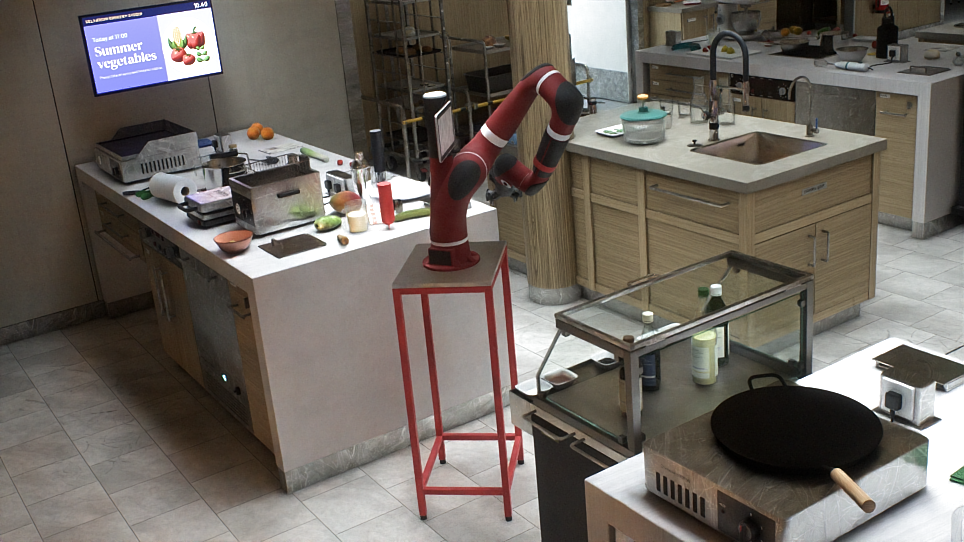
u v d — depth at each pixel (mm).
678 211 5048
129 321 6264
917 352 2832
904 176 6319
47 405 5283
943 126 6142
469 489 3940
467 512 4038
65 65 5938
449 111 3767
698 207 4927
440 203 3731
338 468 4383
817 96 6704
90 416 5121
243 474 4464
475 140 3864
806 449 2355
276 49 6594
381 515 4074
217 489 4370
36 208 6027
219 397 4871
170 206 5044
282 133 6743
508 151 6071
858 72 6452
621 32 10441
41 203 6036
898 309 5400
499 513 4011
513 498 4098
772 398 2454
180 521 4168
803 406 2431
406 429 4529
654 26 10321
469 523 3967
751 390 2457
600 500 2417
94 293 6319
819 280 5048
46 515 4305
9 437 4992
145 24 5928
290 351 4132
